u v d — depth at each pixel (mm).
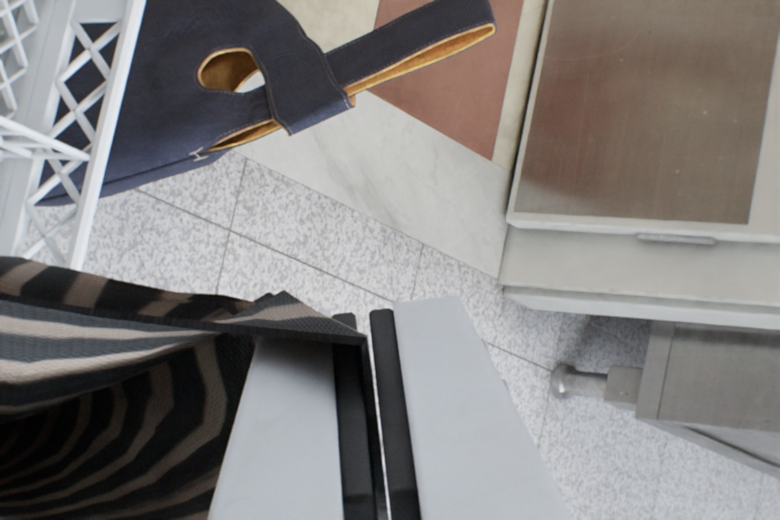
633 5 2257
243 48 1620
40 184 1605
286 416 144
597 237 2236
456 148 2219
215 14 1654
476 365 150
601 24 2274
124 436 203
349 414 145
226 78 1675
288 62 1587
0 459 235
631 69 2236
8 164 1180
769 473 2571
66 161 1591
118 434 205
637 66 2232
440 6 1560
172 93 1596
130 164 1573
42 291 183
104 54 1657
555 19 2312
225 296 172
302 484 134
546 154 2270
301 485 134
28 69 1192
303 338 152
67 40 1182
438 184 2196
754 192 2109
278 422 144
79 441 215
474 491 131
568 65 2285
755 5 2166
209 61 1708
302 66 1577
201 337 169
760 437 2293
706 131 2161
